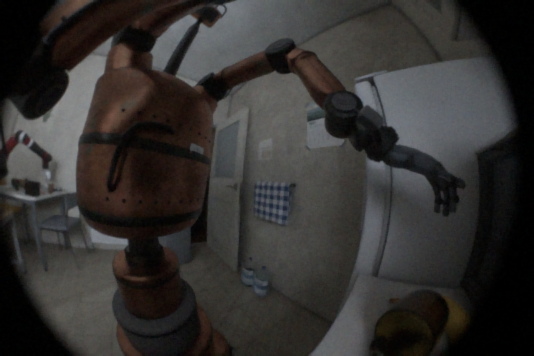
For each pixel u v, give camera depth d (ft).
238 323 2.054
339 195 2.638
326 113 0.645
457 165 0.331
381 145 0.475
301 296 2.738
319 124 3.191
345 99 0.572
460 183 0.199
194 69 5.310
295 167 3.652
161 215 0.682
